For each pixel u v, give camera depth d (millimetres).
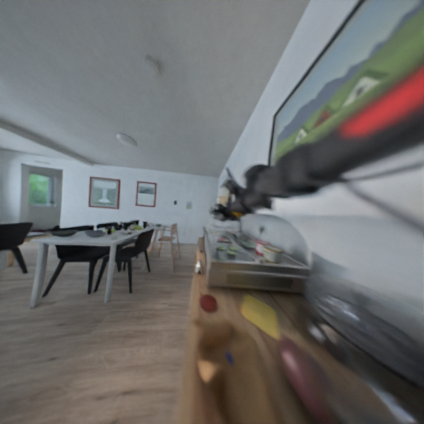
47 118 1661
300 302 363
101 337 910
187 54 828
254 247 614
